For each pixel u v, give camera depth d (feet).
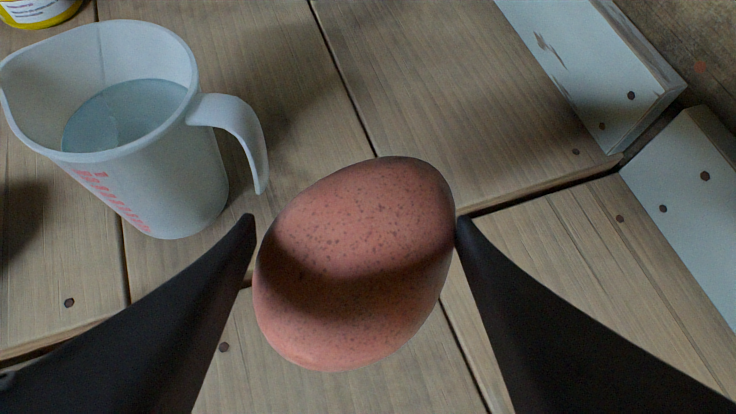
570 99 1.265
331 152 1.170
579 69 1.199
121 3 1.409
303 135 1.193
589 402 0.239
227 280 0.364
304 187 1.117
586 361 0.267
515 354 0.290
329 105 1.245
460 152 1.187
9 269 0.987
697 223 0.990
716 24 0.916
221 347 0.924
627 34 1.049
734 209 0.900
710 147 0.912
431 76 1.313
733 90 0.921
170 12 1.398
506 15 1.436
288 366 0.914
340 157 1.164
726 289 0.967
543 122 1.247
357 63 1.325
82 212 1.060
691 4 0.953
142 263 1.006
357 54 1.343
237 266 0.395
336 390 0.896
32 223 1.041
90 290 0.972
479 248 0.395
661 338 0.972
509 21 1.431
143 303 0.314
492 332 0.340
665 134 1.004
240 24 1.385
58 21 1.333
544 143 1.212
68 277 0.984
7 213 1.051
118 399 0.236
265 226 1.062
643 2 1.059
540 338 0.286
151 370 0.257
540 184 1.165
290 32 1.376
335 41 1.366
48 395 0.238
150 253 1.018
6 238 1.021
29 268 0.990
